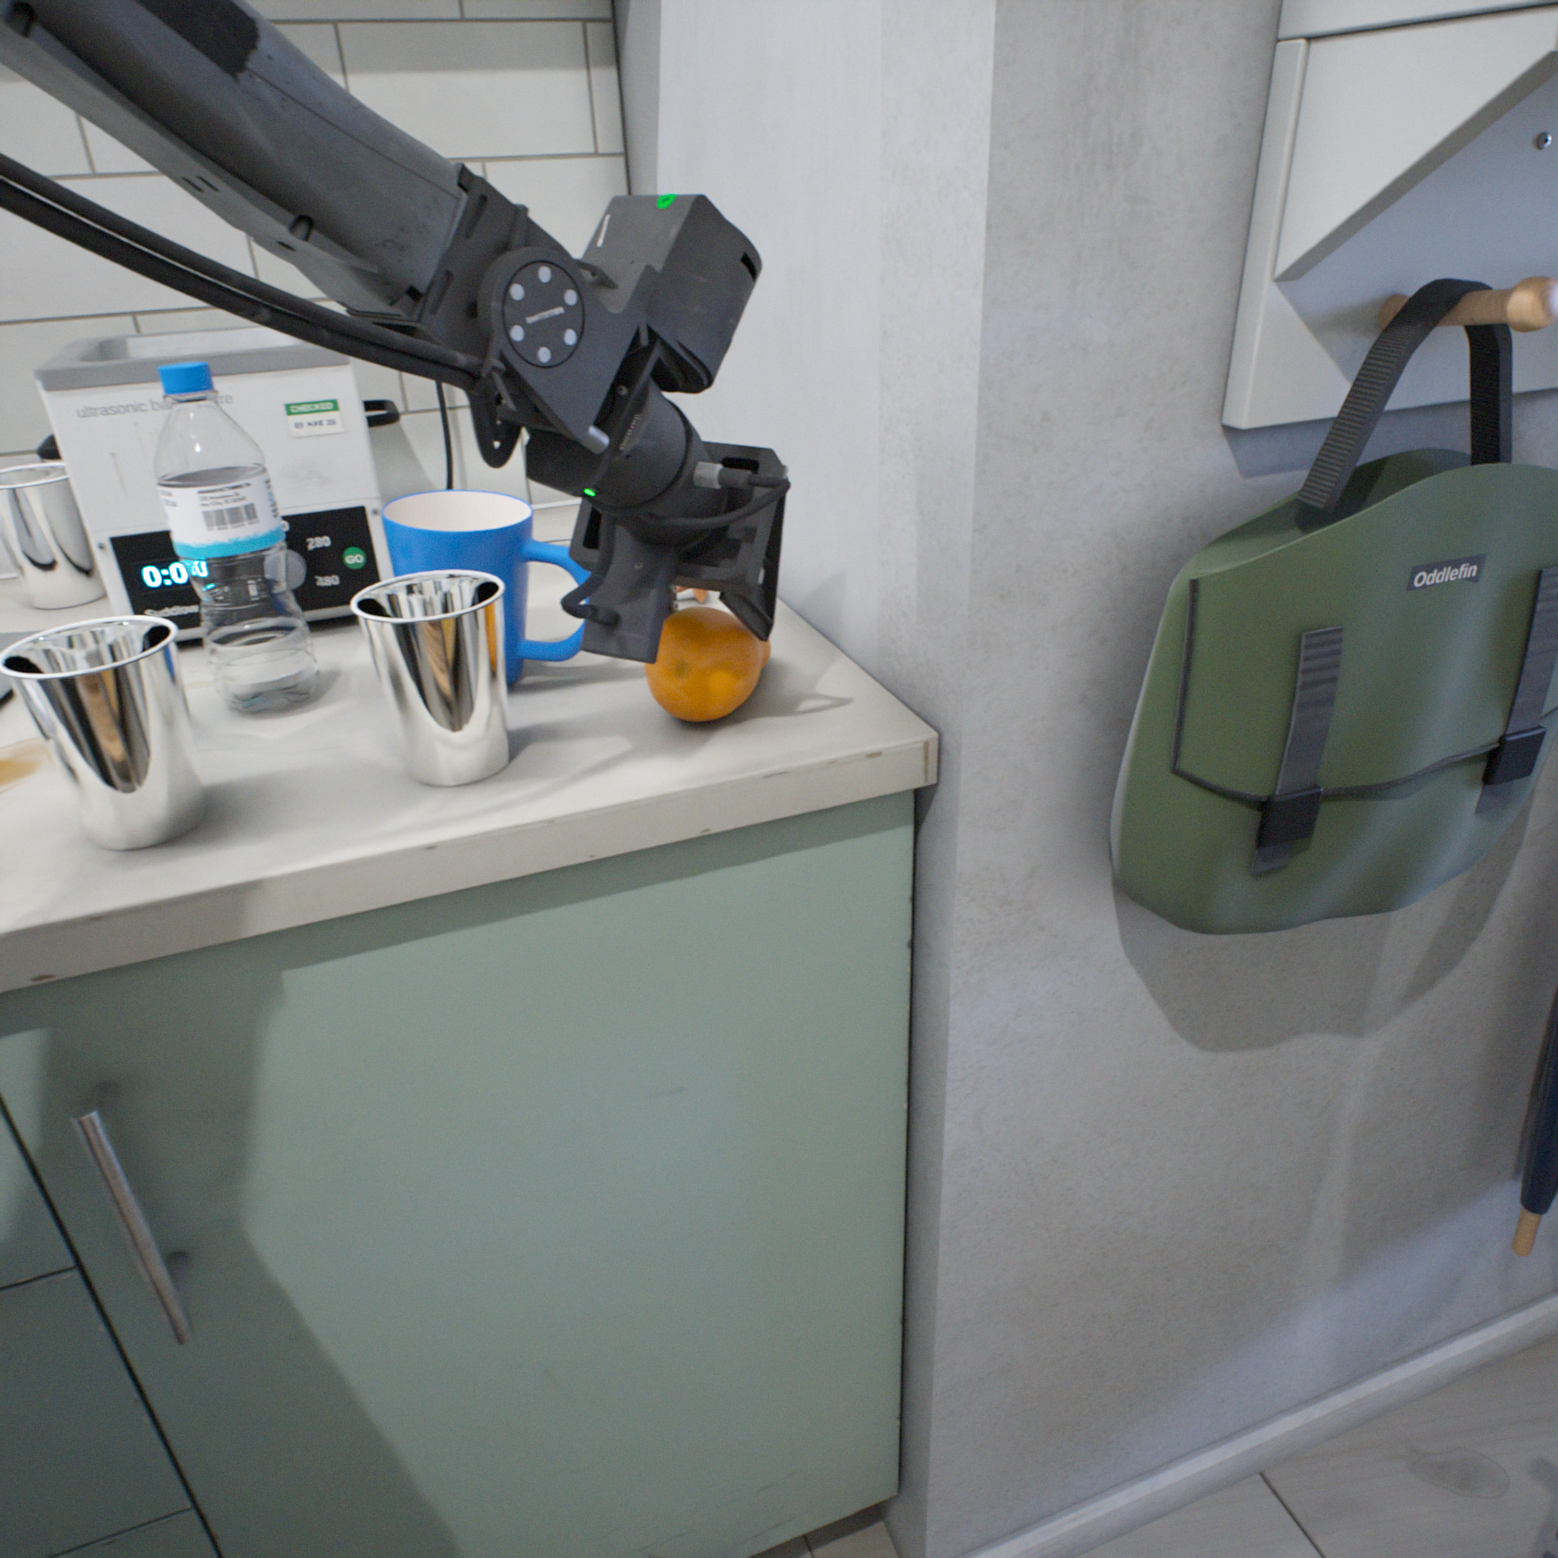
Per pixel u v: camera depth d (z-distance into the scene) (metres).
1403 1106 0.972
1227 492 0.623
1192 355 0.578
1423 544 0.580
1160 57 0.506
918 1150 0.830
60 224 0.302
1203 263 0.558
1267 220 0.545
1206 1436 1.114
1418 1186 1.043
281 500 0.793
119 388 0.731
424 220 0.393
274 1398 0.724
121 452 0.747
